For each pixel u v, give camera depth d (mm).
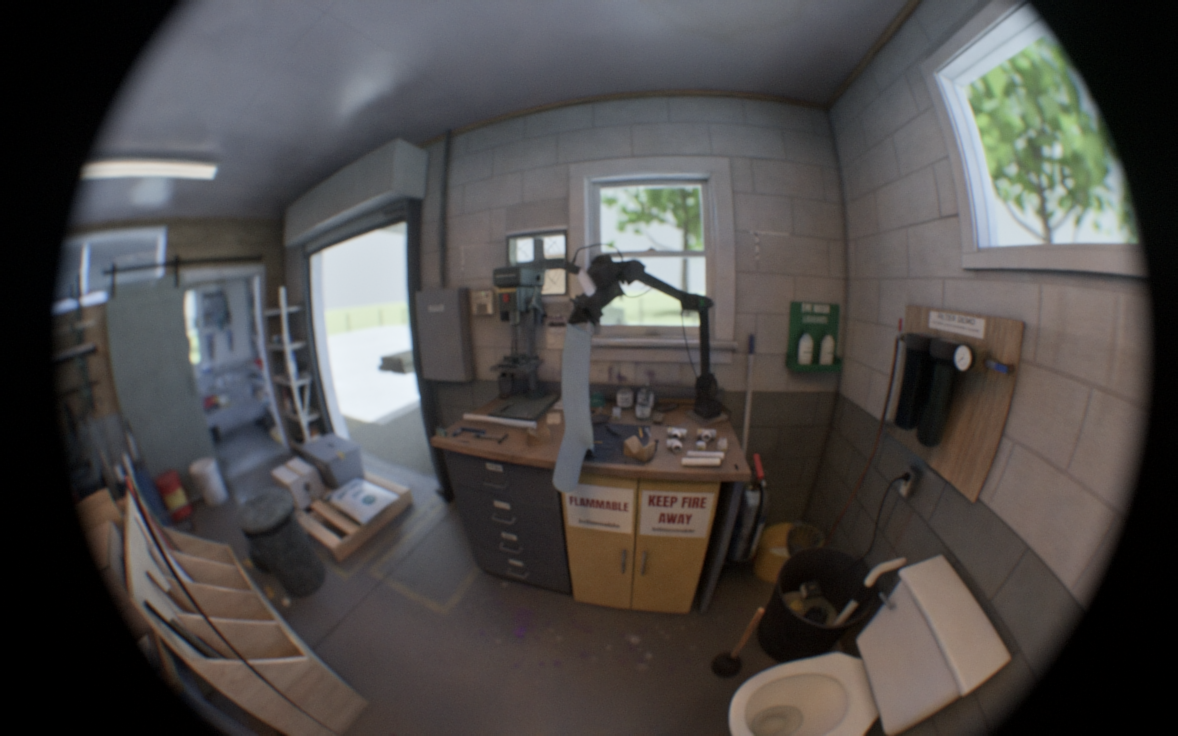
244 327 2557
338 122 1020
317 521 1388
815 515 1383
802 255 1293
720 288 1402
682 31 785
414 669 684
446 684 660
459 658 814
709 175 1336
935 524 498
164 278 701
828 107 1039
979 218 382
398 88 952
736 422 1520
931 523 519
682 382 1543
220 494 1066
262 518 736
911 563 539
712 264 1437
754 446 1522
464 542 1610
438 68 901
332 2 282
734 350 1458
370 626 825
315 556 1003
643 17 723
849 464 1150
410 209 1593
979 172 342
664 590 1105
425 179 1624
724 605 1139
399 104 1087
